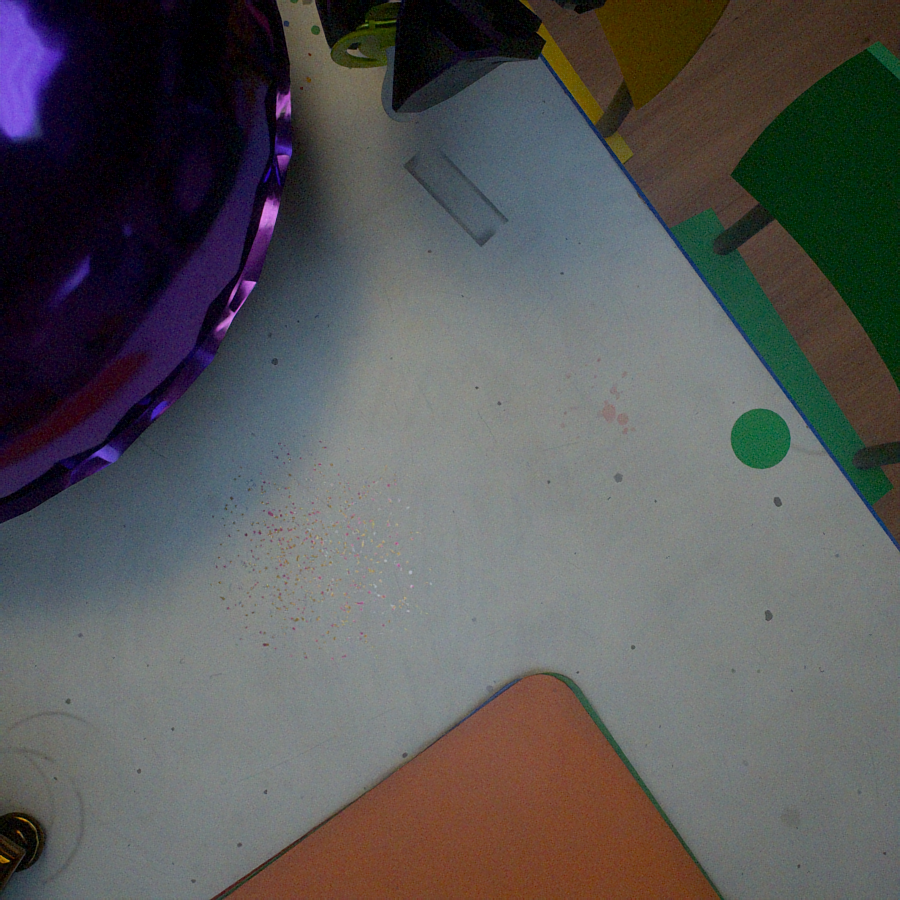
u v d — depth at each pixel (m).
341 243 0.415
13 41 0.233
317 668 0.409
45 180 0.240
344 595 0.410
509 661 0.409
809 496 0.412
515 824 0.399
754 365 0.414
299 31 0.419
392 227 0.416
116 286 0.263
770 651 0.409
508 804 0.400
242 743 0.407
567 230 0.416
